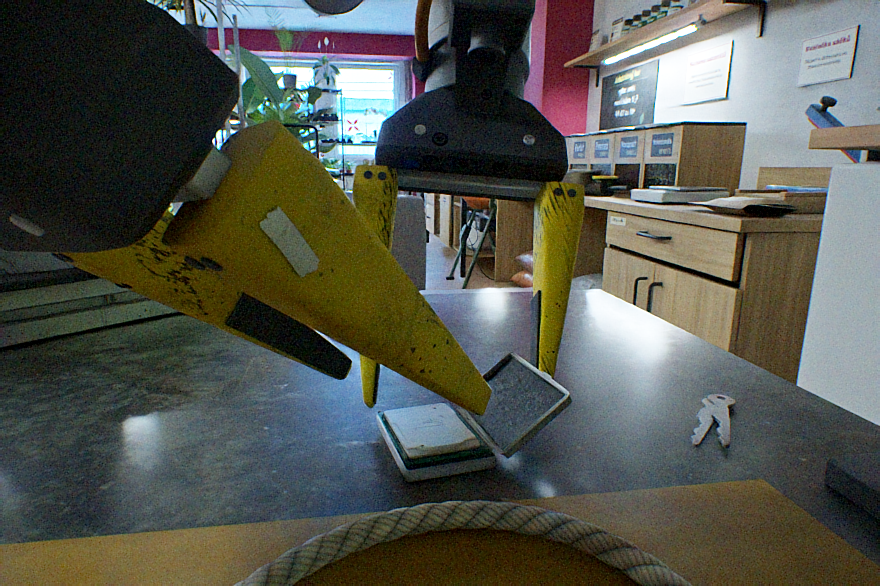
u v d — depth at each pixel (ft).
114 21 0.318
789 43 6.272
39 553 0.579
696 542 0.602
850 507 0.672
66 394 0.986
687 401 0.972
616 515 0.648
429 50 1.025
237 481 0.719
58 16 0.314
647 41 8.415
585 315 1.527
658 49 8.894
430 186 0.993
